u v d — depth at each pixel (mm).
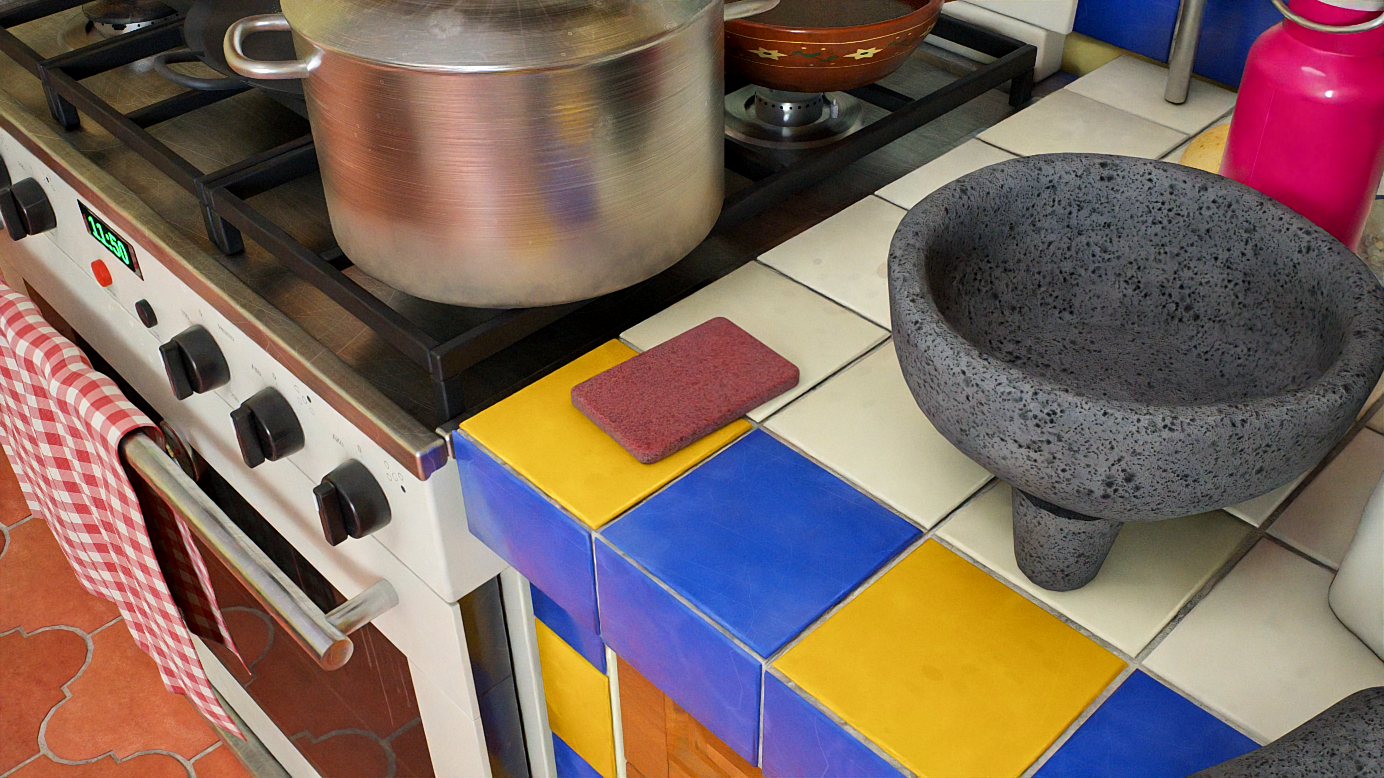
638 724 727
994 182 586
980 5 964
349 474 707
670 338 697
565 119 612
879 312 714
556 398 659
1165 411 457
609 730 754
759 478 611
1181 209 591
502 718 827
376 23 604
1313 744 435
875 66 843
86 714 1615
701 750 693
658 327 705
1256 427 456
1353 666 520
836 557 571
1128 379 576
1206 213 585
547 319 689
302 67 640
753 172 802
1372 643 521
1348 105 556
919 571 565
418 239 654
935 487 605
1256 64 579
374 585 780
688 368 662
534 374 696
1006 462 493
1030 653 530
